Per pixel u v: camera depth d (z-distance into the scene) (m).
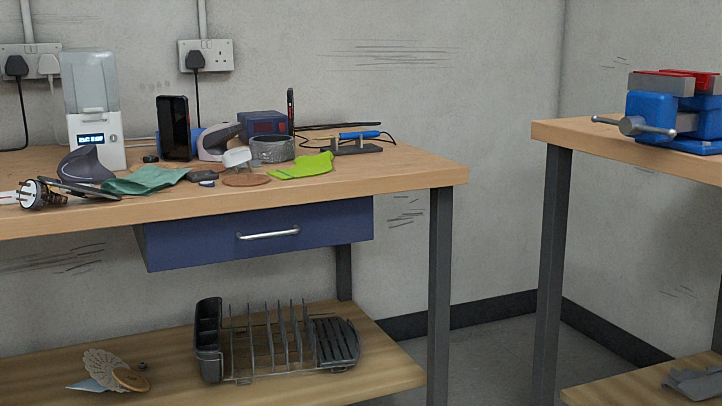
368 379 1.736
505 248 2.505
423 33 2.161
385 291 2.346
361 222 1.457
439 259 1.561
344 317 2.093
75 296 1.938
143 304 2.022
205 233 1.328
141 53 1.847
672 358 2.082
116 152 1.479
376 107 2.161
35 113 1.782
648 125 1.098
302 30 2.006
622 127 1.109
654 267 2.110
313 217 1.410
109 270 1.958
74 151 1.379
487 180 2.398
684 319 2.026
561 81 2.408
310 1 1.994
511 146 2.403
